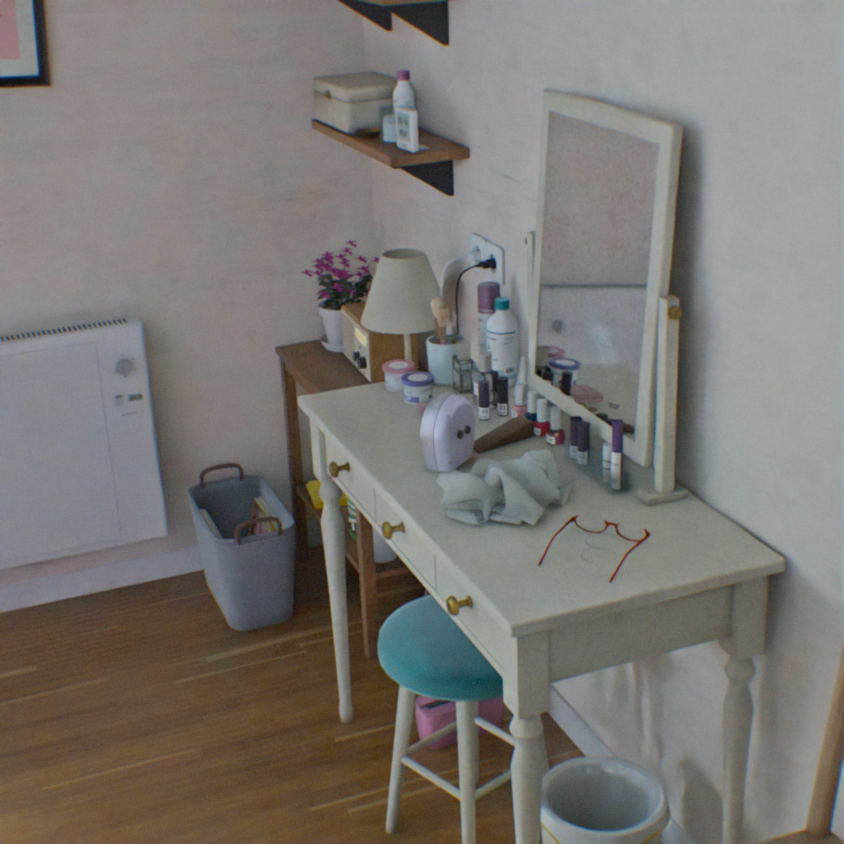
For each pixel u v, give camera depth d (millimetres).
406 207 3340
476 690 2372
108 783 2865
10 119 3171
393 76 3268
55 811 2786
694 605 2071
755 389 2080
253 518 3633
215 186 3398
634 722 2664
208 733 3017
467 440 2434
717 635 2108
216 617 3484
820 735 2078
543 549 2123
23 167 3217
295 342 3614
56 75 3176
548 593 1996
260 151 3410
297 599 3553
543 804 2324
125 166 3302
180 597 3588
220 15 3266
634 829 2256
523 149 2681
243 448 3660
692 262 2182
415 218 3296
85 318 3389
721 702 2338
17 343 3260
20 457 3350
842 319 1857
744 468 2146
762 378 2057
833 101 1796
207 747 2970
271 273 3526
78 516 3455
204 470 3592
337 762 2901
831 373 1900
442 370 2791
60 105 3201
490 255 2898
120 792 2835
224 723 3050
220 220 3431
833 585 1981
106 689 3197
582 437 2379
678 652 2449
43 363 3294
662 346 2171
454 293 3147
